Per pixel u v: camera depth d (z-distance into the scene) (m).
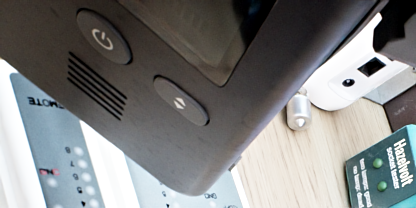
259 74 0.091
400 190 0.362
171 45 0.098
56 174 0.198
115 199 0.218
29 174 0.191
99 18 0.103
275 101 0.096
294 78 0.088
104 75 0.121
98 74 0.123
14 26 0.125
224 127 0.111
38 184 0.192
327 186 0.382
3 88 0.197
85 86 0.130
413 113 0.484
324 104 0.405
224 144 0.116
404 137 0.374
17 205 0.191
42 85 0.143
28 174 0.191
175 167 0.139
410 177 0.360
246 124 0.105
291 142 0.370
